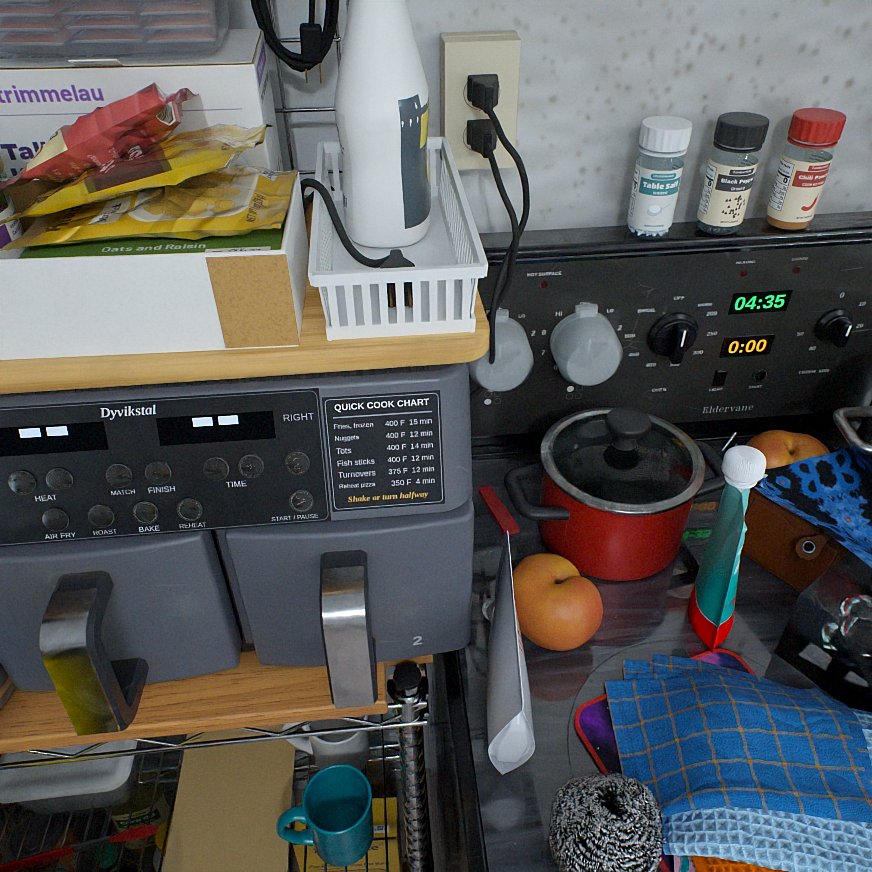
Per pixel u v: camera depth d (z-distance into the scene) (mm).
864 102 787
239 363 479
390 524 552
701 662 684
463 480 554
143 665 607
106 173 445
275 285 455
